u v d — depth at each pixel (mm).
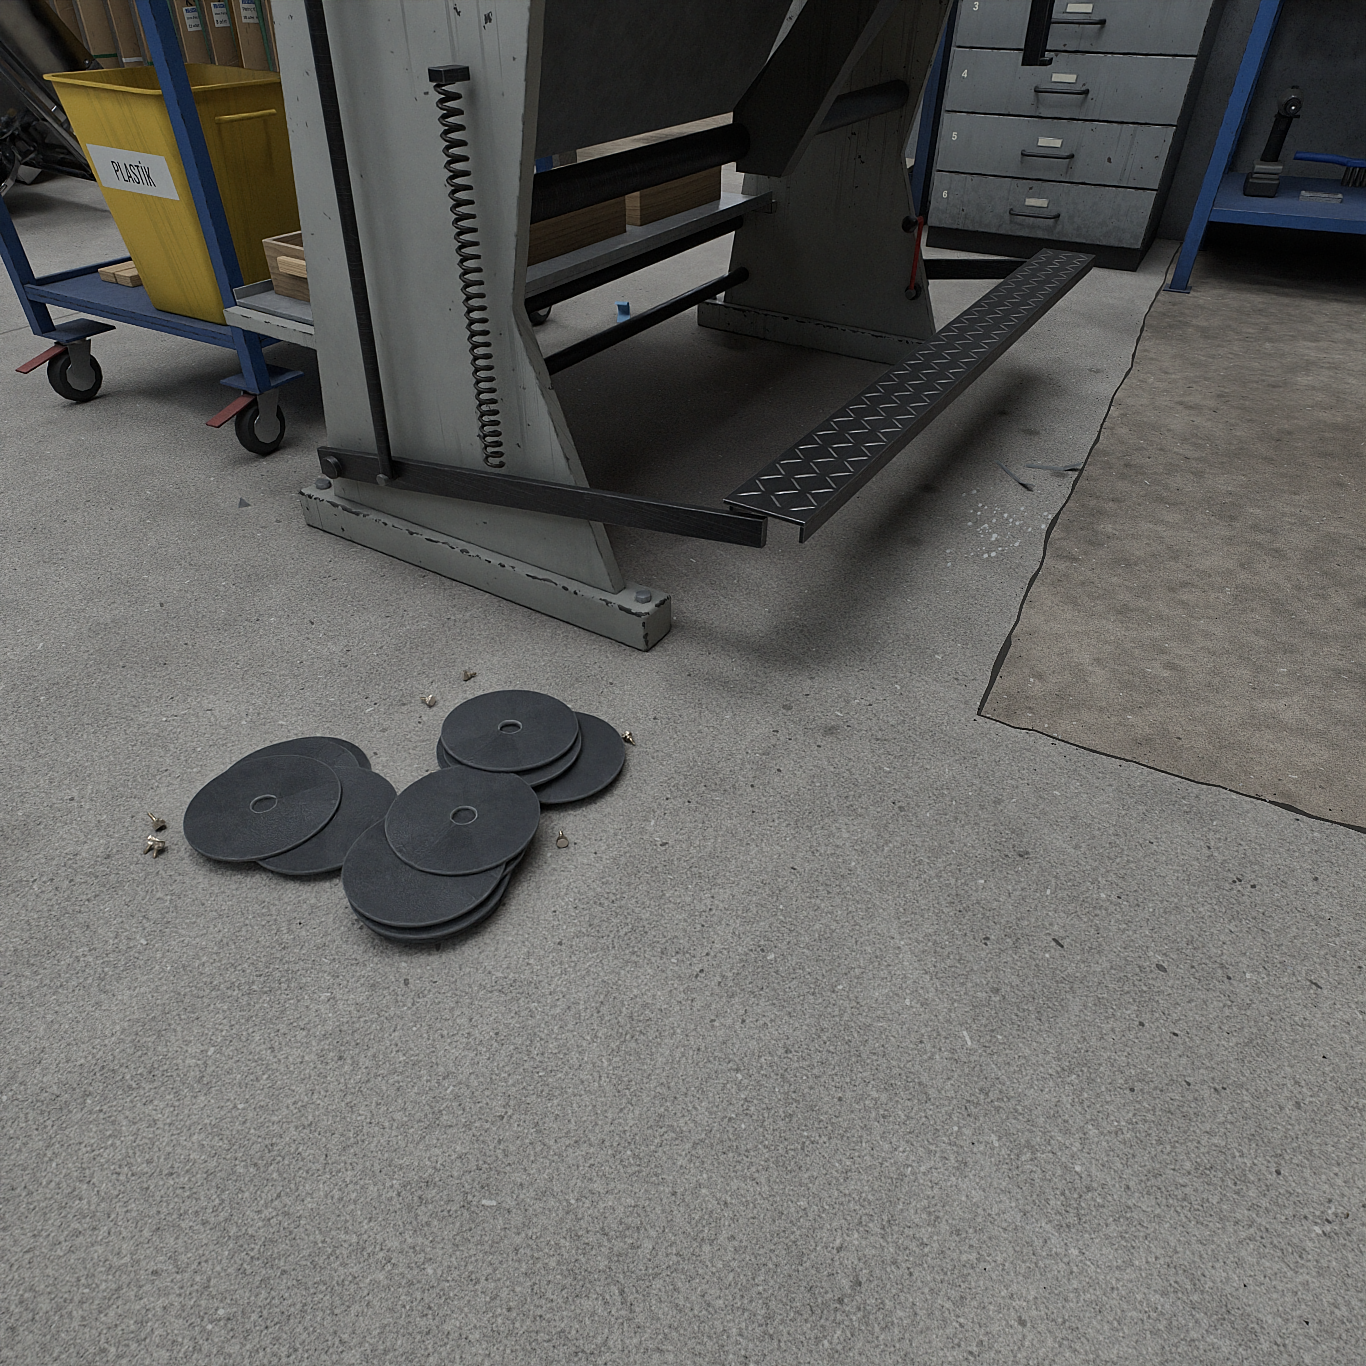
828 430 1206
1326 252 2872
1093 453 1775
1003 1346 649
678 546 1487
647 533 1518
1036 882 963
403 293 1186
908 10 1797
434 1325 654
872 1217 710
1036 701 1193
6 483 1614
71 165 3045
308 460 1707
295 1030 824
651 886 951
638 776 1075
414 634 1289
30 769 1074
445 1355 641
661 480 1668
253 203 1611
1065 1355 647
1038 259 1855
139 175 1534
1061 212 2717
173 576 1395
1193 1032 835
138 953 884
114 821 1013
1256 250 2922
